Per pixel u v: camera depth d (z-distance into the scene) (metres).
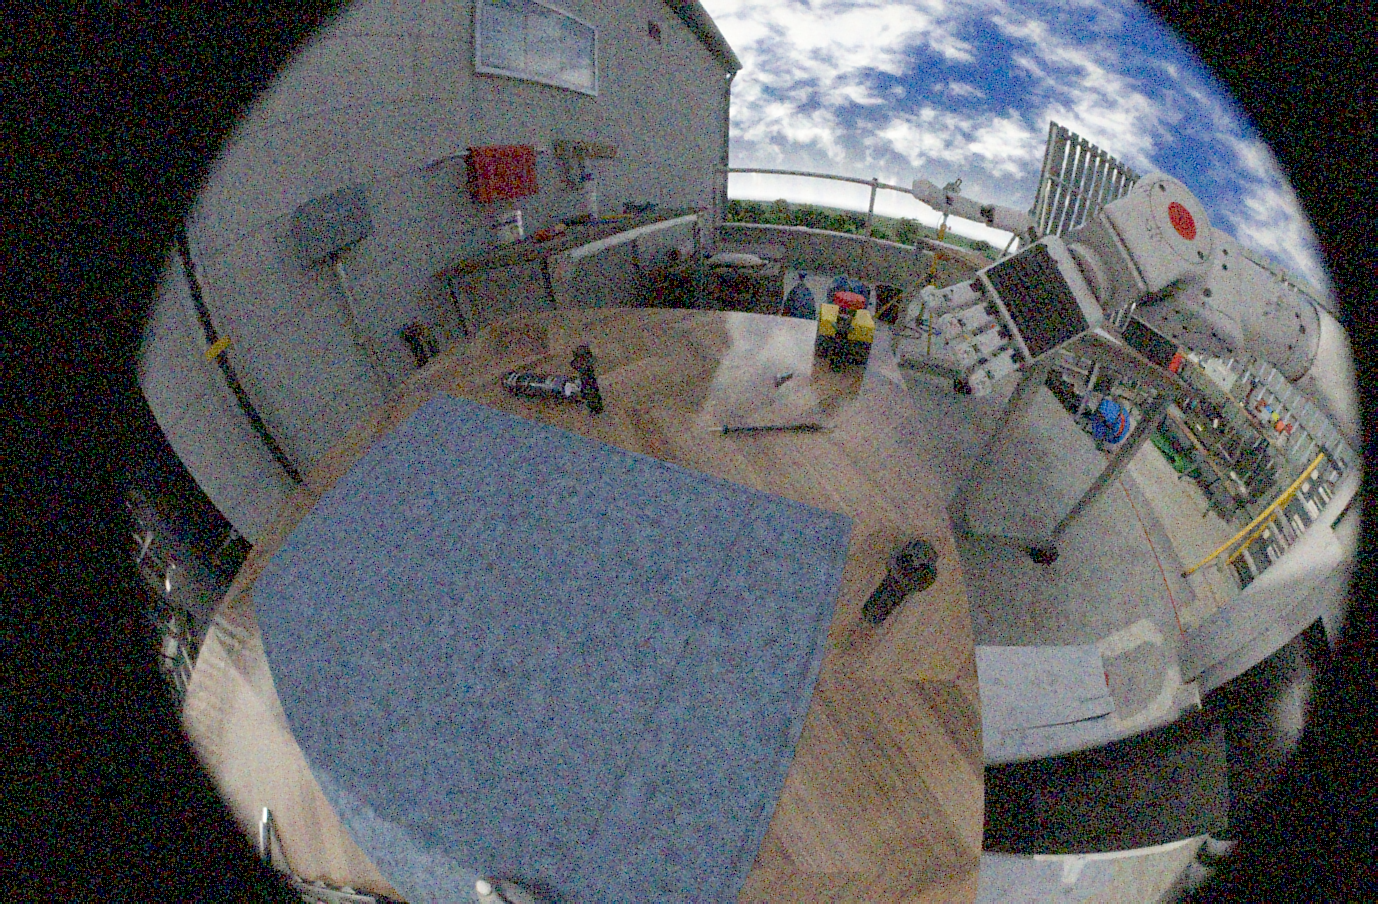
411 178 0.433
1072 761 0.143
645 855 0.092
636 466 0.269
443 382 0.387
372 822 0.055
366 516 0.209
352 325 0.446
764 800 0.116
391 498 0.227
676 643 0.173
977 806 0.102
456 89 0.378
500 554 0.203
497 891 0.055
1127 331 0.511
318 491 0.225
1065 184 1.442
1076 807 0.110
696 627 0.180
